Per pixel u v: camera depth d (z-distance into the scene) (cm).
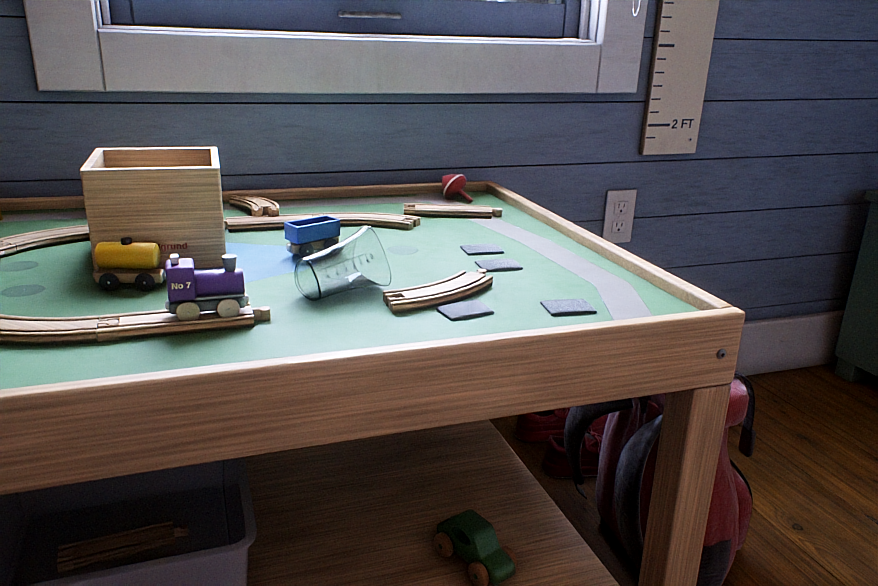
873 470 144.9
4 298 80.1
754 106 158.5
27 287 83.4
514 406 73.0
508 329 76.3
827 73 161.8
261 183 129.9
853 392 175.8
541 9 140.6
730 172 162.3
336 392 65.9
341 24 129.6
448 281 87.1
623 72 143.4
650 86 147.3
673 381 78.8
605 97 146.2
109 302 80.0
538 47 136.1
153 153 98.3
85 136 118.4
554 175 148.3
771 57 155.7
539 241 107.7
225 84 120.7
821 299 184.3
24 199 114.6
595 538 122.6
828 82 162.7
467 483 119.2
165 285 85.4
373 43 126.2
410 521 109.7
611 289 88.9
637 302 85.0
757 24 152.0
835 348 188.8
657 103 148.8
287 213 118.3
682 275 167.6
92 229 86.0
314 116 128.9
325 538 105.6
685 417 82.3
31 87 113.9
